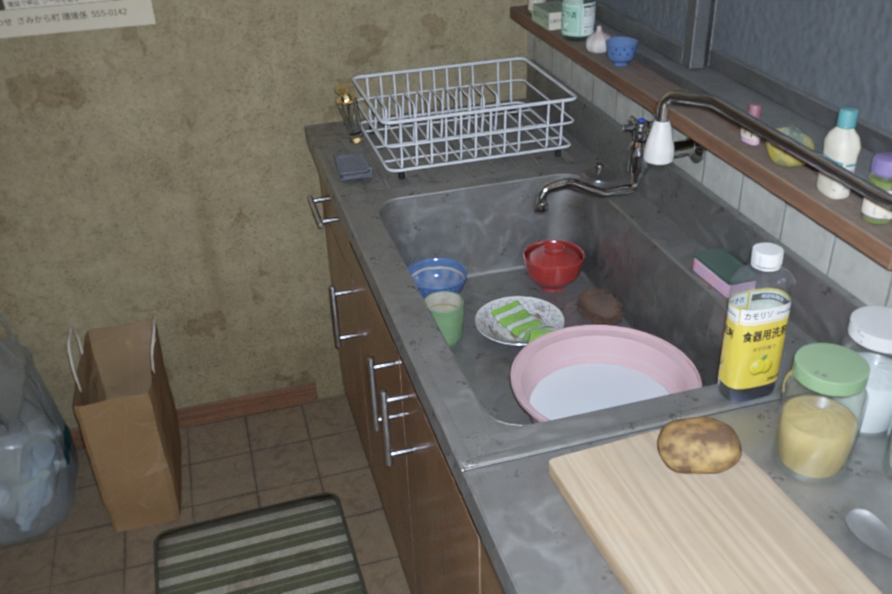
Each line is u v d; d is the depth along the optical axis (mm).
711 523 897
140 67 1884
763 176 1172
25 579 1918
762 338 1052
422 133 1887
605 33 1643
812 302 1198
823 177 1086
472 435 1061
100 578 1915
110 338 2128
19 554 1980
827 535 908
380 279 1387
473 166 1786
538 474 997
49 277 2051
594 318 1579
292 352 2342
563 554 896
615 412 1091
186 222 2082
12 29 1776
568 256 1680
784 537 878
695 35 1443
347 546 1963
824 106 1218
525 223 1750
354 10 1955
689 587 828
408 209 1664
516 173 1733
